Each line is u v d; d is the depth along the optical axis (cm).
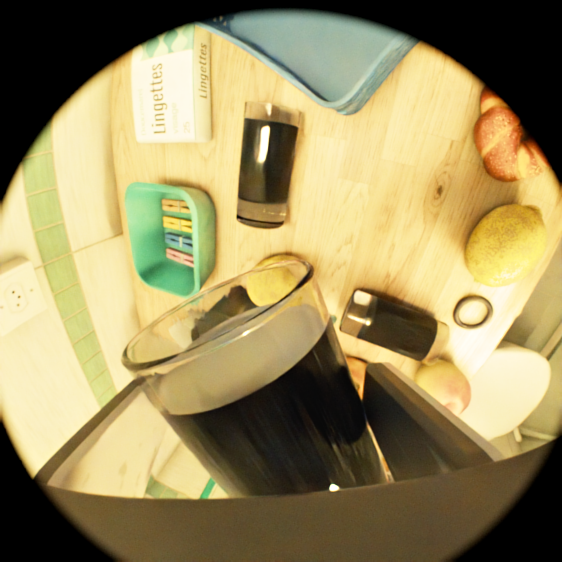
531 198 24.9
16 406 32.6
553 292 101.6
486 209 27.2
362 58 23.2
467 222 28.6
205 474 86.2
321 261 36.8
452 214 28.7
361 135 27.7
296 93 27.4
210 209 35.6
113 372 52.9
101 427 5.5
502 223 23.0
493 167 23.1
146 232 38.3
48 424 39.3
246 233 38.2
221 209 37.5
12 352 31.1
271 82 27.5
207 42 25.7
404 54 21.8
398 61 22.1
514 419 89.3
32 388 35.3
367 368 9.1
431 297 34.4
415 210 29.9
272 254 38.6
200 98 28.1
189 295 38.4
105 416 5.9
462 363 37.7
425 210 29.5
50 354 37.6
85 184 35.6
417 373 37.7
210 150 33.6
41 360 36.2
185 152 34.7
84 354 44.4
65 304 38.4
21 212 27.7
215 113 31.0
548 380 77.7
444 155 26.1
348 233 33.7
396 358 40.9
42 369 36.7
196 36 23.6
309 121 28.5
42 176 28.8
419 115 24.9
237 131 31.4
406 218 30.6
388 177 29.0
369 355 42.2
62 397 41.5
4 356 29.8
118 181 40.4
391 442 7.2
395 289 35.5
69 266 37.3
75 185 34.1
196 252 34.2
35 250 31.4
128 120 34.5
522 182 24.5
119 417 6.0
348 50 23.2
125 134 35.8
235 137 31.9
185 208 37.3
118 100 33.3
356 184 30.5
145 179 38.7
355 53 23.2
